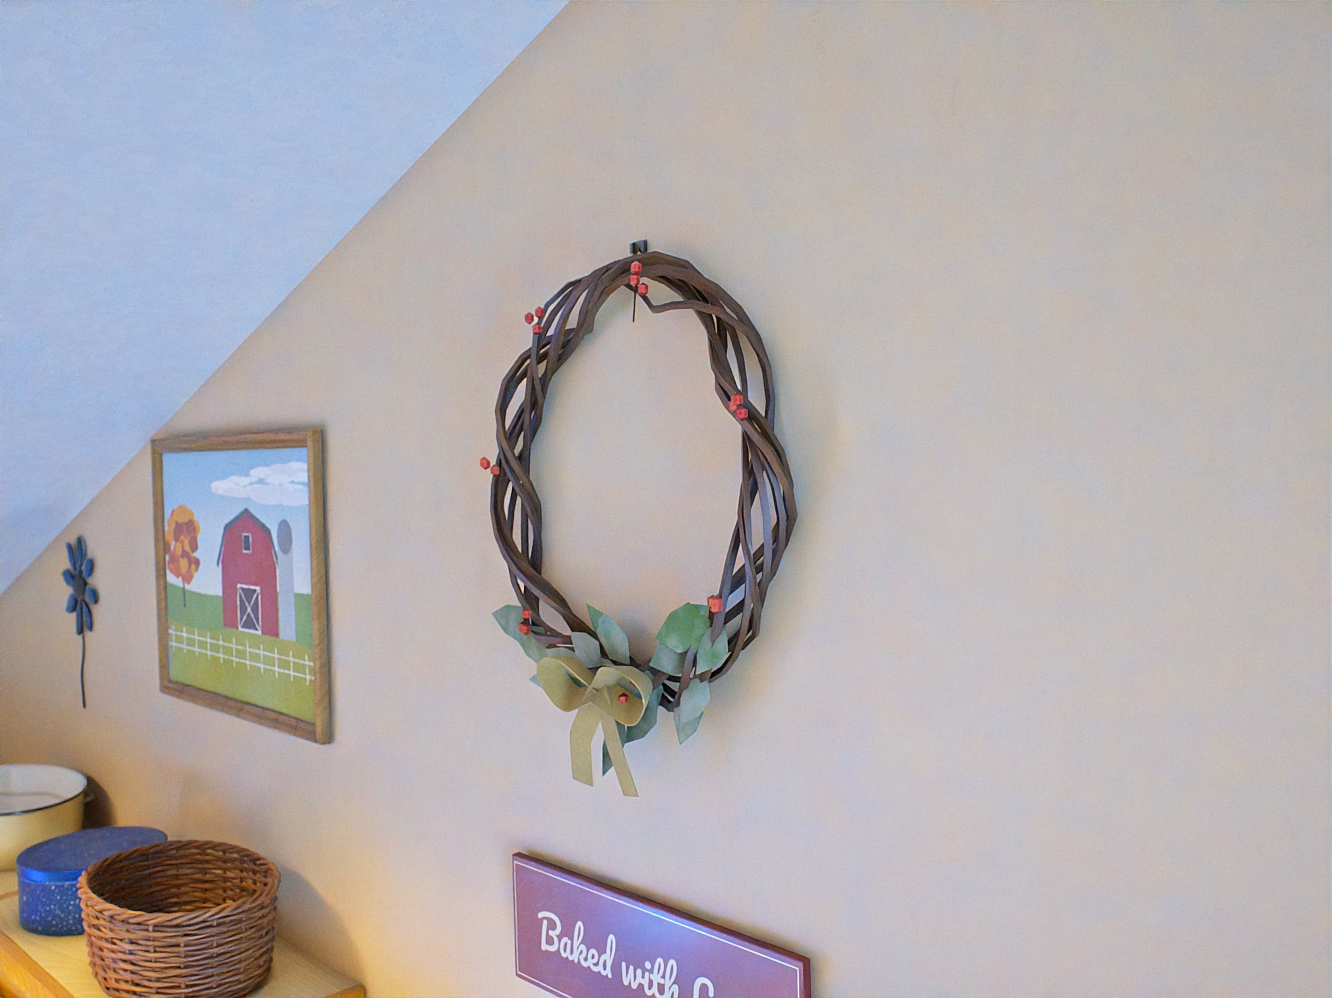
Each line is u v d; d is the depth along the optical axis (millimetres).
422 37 1205
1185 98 779
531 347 1244
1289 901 753
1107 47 815
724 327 1069
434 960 1466
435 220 1400
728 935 1079
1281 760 753
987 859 907
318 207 1465
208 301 1621
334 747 1624
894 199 943
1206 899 790
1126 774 826
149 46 1108
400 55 1223
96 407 1855
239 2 1085
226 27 1112
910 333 937
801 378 1017
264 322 1720
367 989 1586
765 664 1059
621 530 1189
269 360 1714
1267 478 752
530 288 1277
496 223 1316
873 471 968
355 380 1545
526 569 1230
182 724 1990
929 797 942
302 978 1617
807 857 1034
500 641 1342
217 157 1306
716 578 1098
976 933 916
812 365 1008
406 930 1510
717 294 1042
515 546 1245
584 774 1146
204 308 1637
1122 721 826
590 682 1118
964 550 910
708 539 1103
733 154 1062
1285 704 750
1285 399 743
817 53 991
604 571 1210
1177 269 787
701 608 1046
